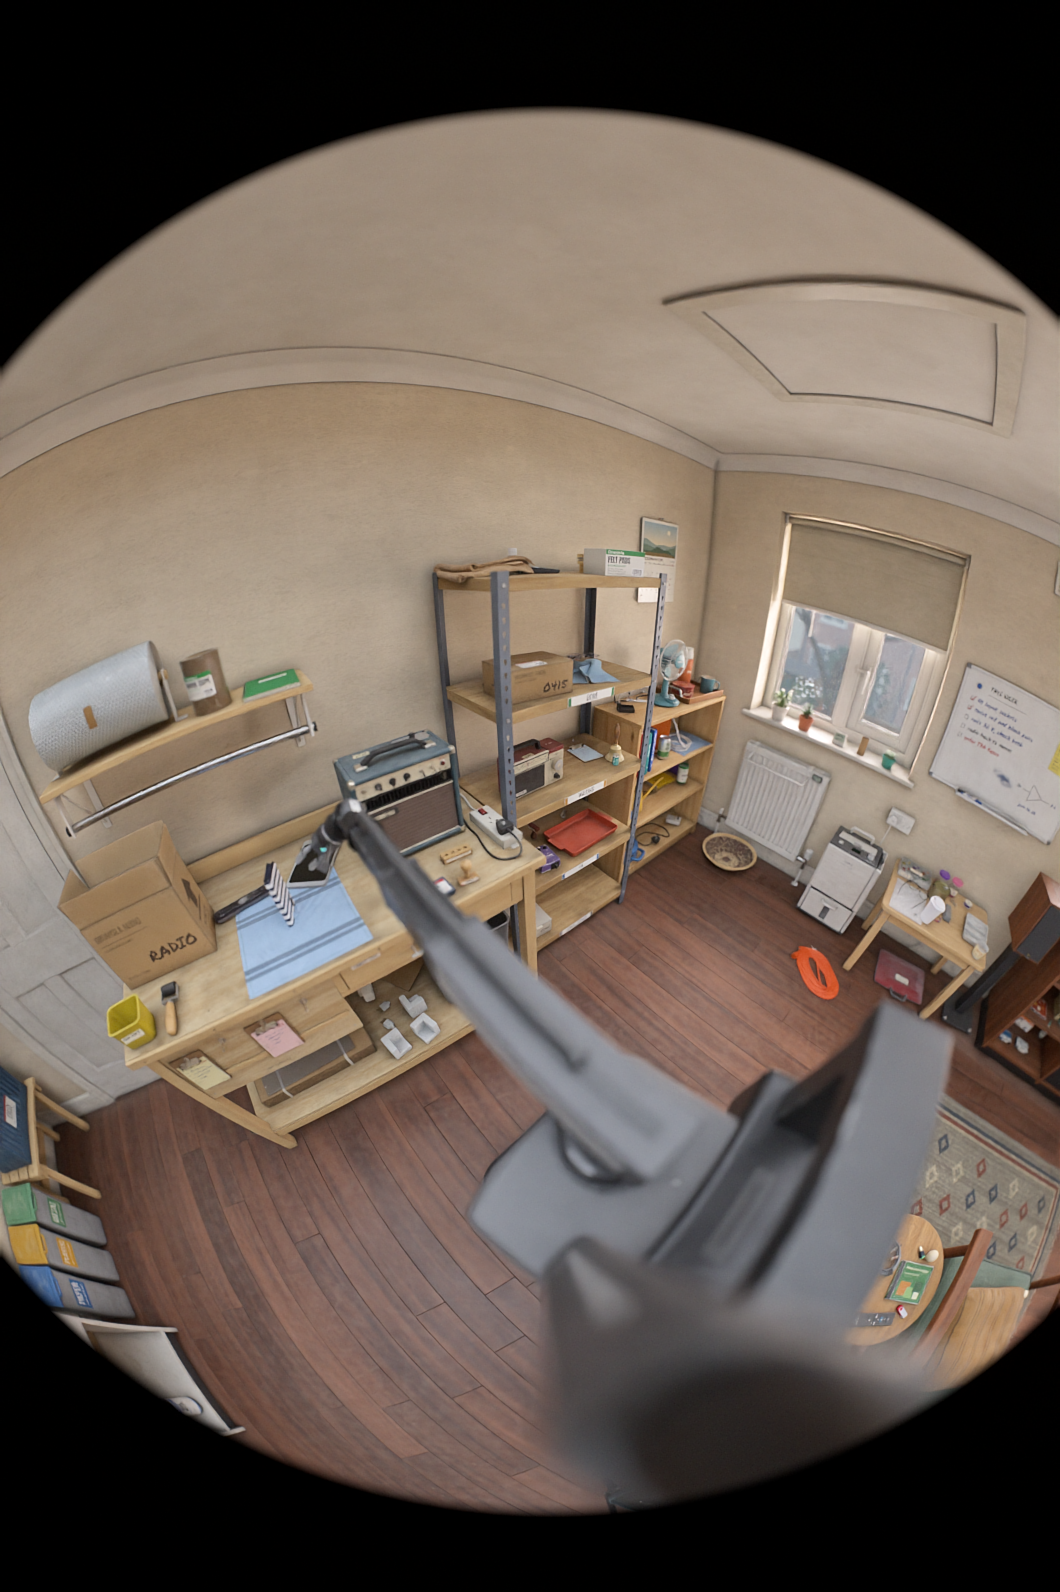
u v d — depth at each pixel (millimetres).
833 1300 101
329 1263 695
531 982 487
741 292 305
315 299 287
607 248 248
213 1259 525
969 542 927
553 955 1941
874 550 1378
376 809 1037
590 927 2089
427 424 865
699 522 1826
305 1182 943
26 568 306
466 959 511
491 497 1136
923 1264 304
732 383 769
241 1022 746
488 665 1226
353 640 1105
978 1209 505
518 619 1461
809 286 212
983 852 1352
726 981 1786
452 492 1049
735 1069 1411
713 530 1911
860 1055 296
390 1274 715
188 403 404
